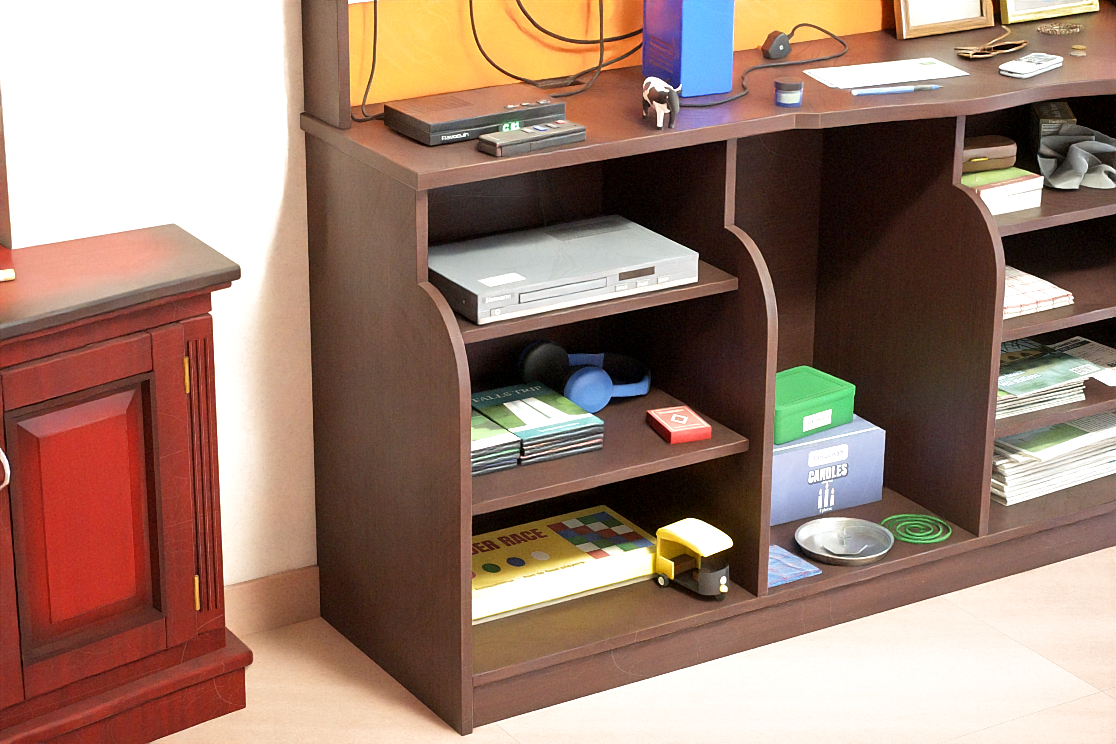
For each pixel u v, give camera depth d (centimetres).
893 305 408.8
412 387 352.4
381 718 363.7
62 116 347.4
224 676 361.9
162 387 342.4
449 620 355.6
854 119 370.8
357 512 375.2
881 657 382.4
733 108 369.8
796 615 387.1
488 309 349.2
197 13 353.2
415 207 342.0
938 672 378.1
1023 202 400.9
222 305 369.2
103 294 331.5
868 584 393.1
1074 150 413.1
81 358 332.3
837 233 418.1
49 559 337.1
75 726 345.6
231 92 359.6
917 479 411.6
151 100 353.6
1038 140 424.4
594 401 381.4
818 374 415.9
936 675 377.2
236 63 358.6
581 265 359.5
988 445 395.8
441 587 355.9
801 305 425.4
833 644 386.3
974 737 359.9
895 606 397.6
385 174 347.8
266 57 360.8
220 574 358.6
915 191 398.9
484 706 360.9
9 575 333.6
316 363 378.1
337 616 388.1
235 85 359.6
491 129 353.6
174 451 346.7
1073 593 403.4
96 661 347.2
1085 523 414.5
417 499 357.4
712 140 361.9
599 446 370.2
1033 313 402.7
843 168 413.6
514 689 362.8
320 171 365.1
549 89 379.0
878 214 407.9
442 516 351.7
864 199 410.3
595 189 396.4
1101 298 409.6
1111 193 409.8
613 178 393.7
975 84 383.7
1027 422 403.7
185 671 357.2
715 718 364.4
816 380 413.7
